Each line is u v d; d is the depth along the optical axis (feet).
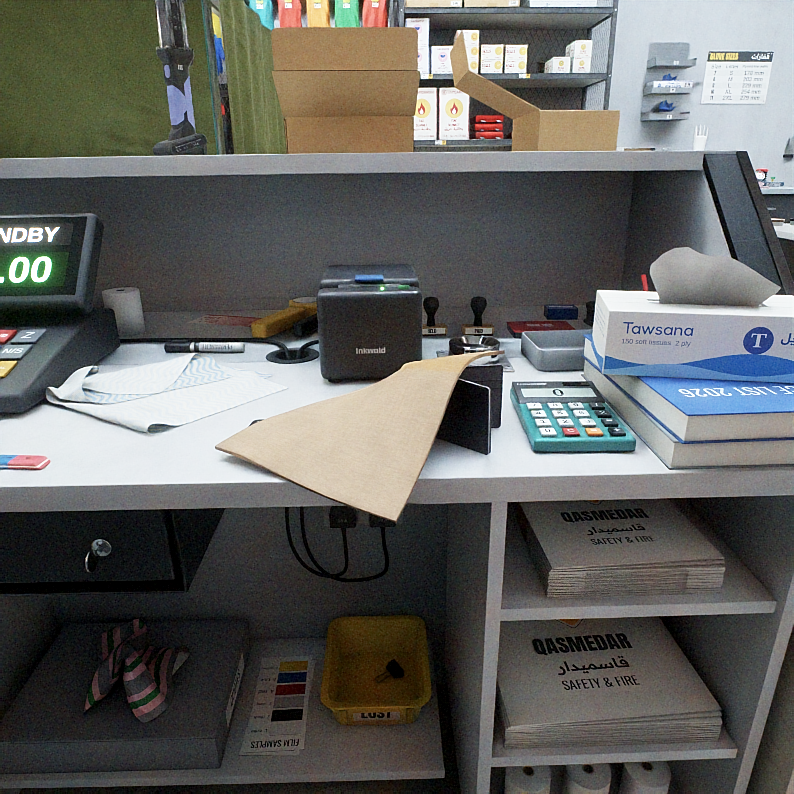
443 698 4.210
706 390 2.136
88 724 3.221
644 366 2.269
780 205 11.861
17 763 3.174
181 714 3.279
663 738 2.753
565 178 4.071
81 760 3.180
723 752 2.731
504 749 2.742
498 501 2.036
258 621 4.093
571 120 3.265
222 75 12.303
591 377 2.820
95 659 3.651
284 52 3.088
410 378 2.196
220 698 3.377
